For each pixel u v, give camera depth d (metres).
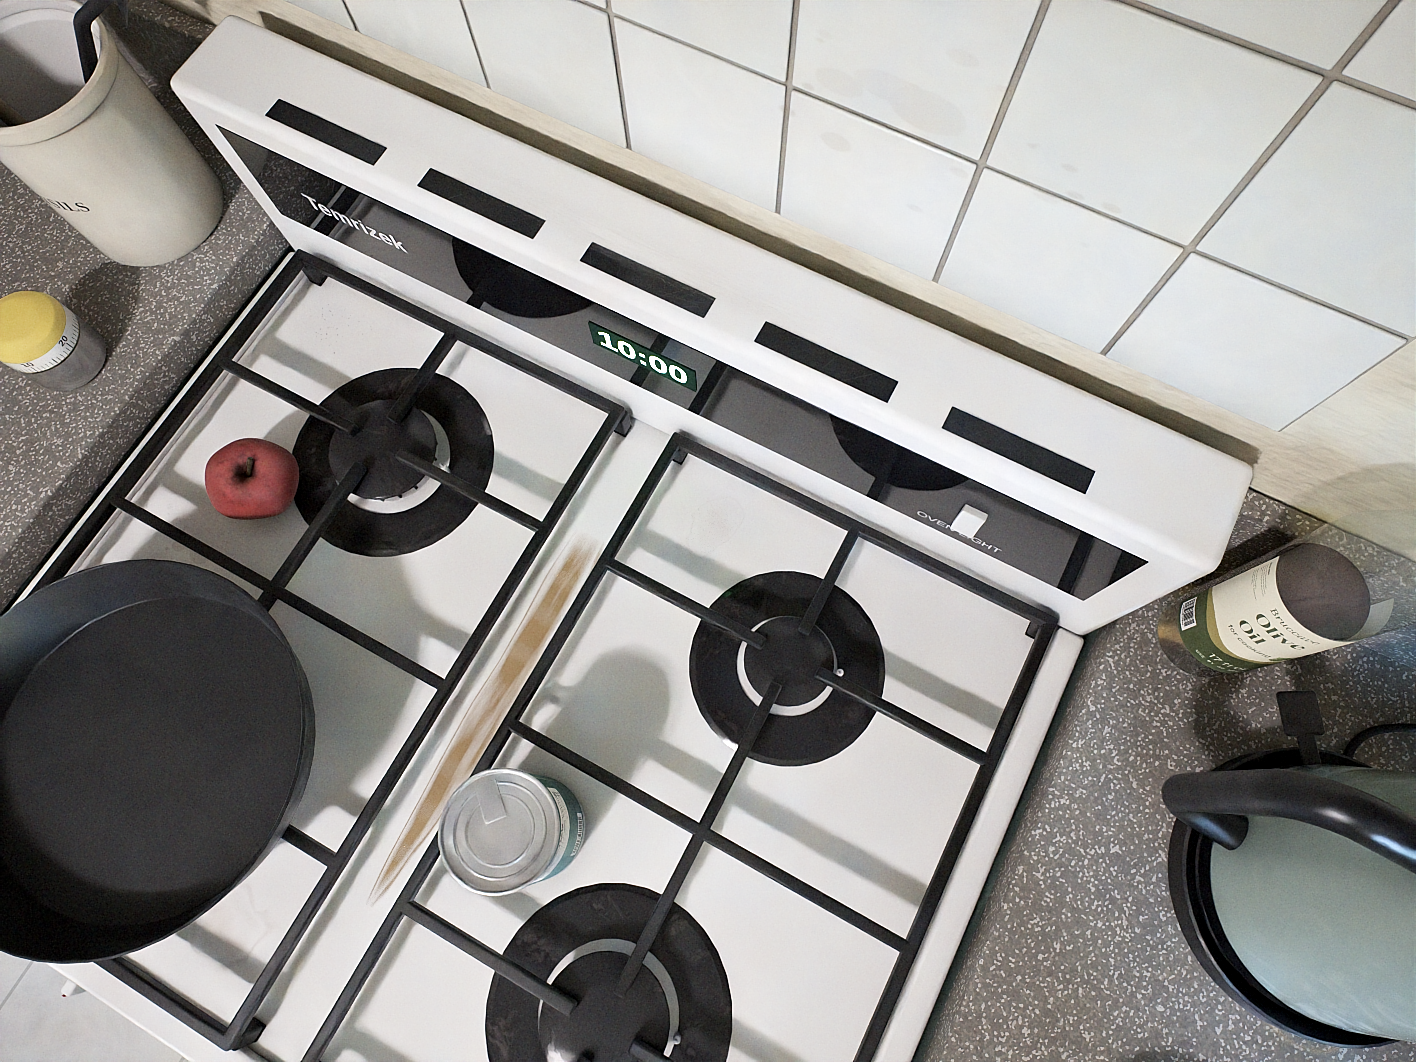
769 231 0.588
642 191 0.619
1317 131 0.345
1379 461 0.496
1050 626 0.647
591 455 0.695
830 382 0.534
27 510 0.688
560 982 0.595
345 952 0.625
